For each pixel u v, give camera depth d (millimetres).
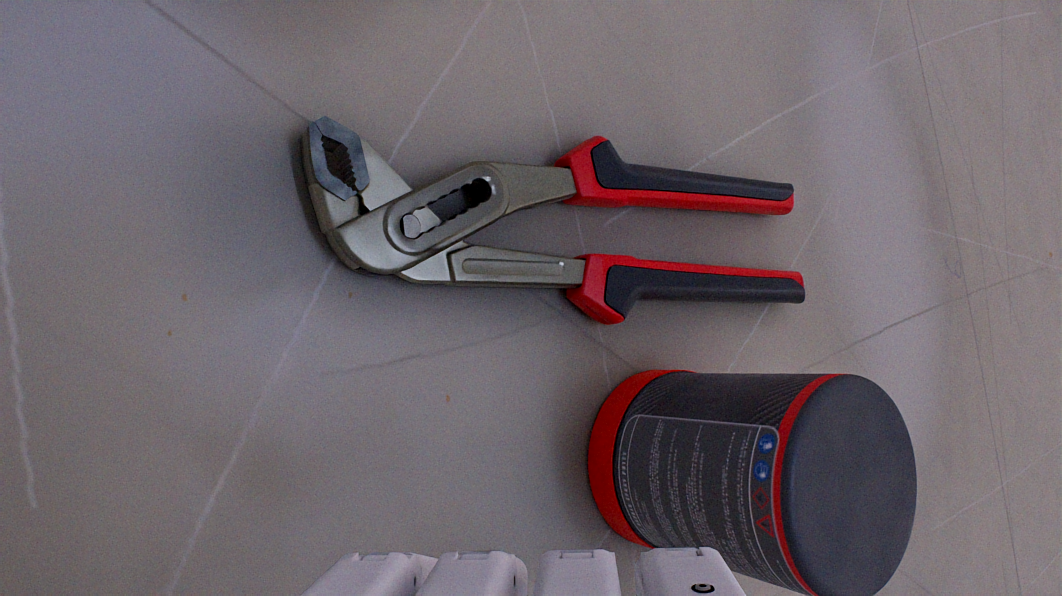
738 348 324
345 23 234
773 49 360
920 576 392
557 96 280
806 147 367
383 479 227
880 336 390
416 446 234
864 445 211
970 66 483
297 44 224
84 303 186
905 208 417
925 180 433
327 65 229
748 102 345
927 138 439
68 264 185
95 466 184
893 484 218
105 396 187
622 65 301
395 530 227
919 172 430
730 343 322
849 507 205
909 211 419
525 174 251
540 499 259
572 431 269
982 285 462
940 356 424
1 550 171
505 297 258
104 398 186
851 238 383
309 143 210
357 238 214
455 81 255
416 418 235
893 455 219
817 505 197
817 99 377
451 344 244
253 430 206
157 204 198
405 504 230
